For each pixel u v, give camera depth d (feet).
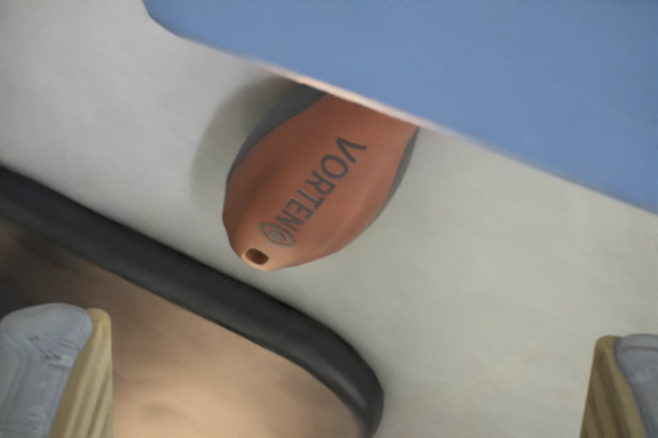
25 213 1.124
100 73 0.979
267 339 1.110
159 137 1.013
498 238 0.939
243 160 0.868
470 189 0.909
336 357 1.121
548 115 0.229
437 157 0.897
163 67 0.942
